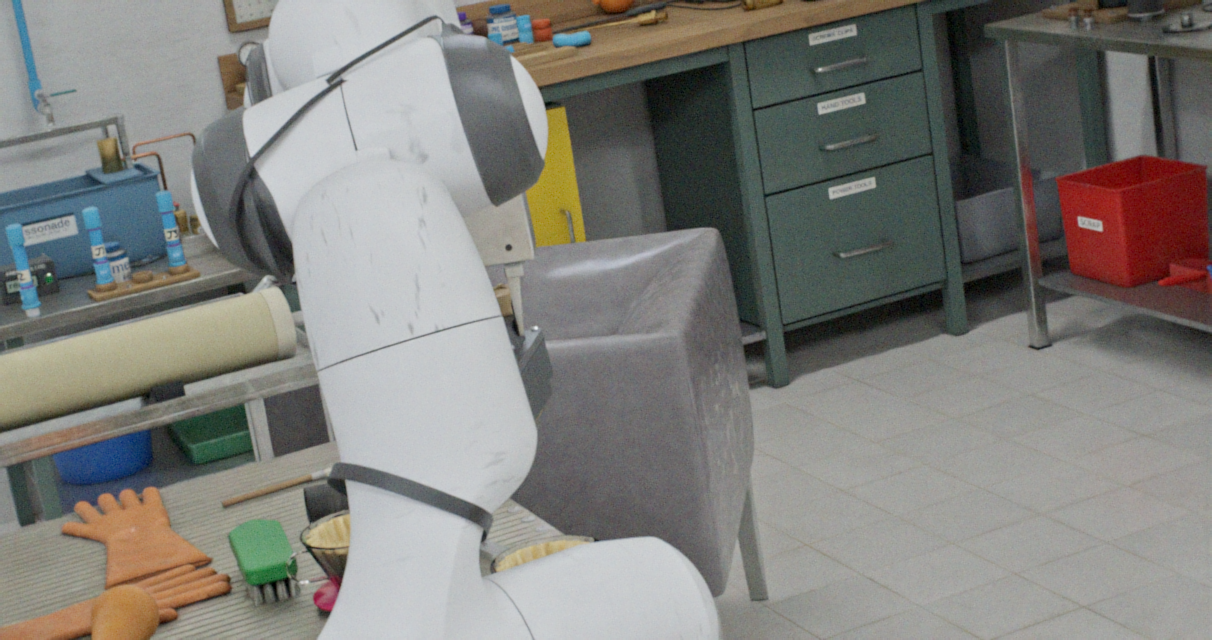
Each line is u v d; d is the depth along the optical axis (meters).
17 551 2.628
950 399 5.093
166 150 5.292
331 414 1.245
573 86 5.011
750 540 4.099
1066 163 5.896
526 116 1.312
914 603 4.011
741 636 3.985
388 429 1.210
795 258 5.323
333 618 1.217
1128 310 5.554
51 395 2.803
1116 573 4.002
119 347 2.841
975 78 6.196
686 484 3.364
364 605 1.201
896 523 4.401
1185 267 5.052
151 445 5.035
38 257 4.871
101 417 2.881
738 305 5.534
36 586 2.497
